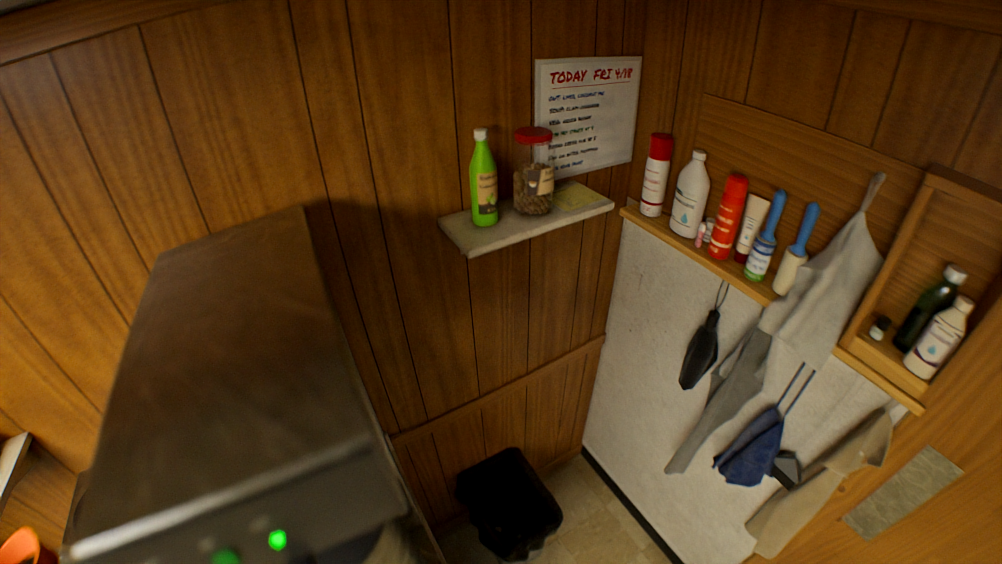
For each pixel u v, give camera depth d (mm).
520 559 1318
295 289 469
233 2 500
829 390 782
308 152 698
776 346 901
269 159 663
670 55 924
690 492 1364
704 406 1197
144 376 345
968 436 541
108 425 291
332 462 292
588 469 2071
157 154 543
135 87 476
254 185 669
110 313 602
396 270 940
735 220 834
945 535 592
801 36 621
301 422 313
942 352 468
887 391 560
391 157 795
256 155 646
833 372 764
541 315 1321
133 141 510
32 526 647
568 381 1650
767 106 747
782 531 874
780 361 899
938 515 606
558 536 1775
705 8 783
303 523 309
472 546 1748
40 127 411
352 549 499
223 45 525
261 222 628
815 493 771
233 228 617
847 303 656
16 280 470
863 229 606
